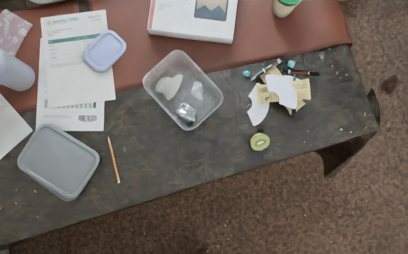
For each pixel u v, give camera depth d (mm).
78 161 1055
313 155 1819
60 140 1061
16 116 1089
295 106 1037
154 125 1091
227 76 1110
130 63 1112
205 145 1085
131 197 1063
